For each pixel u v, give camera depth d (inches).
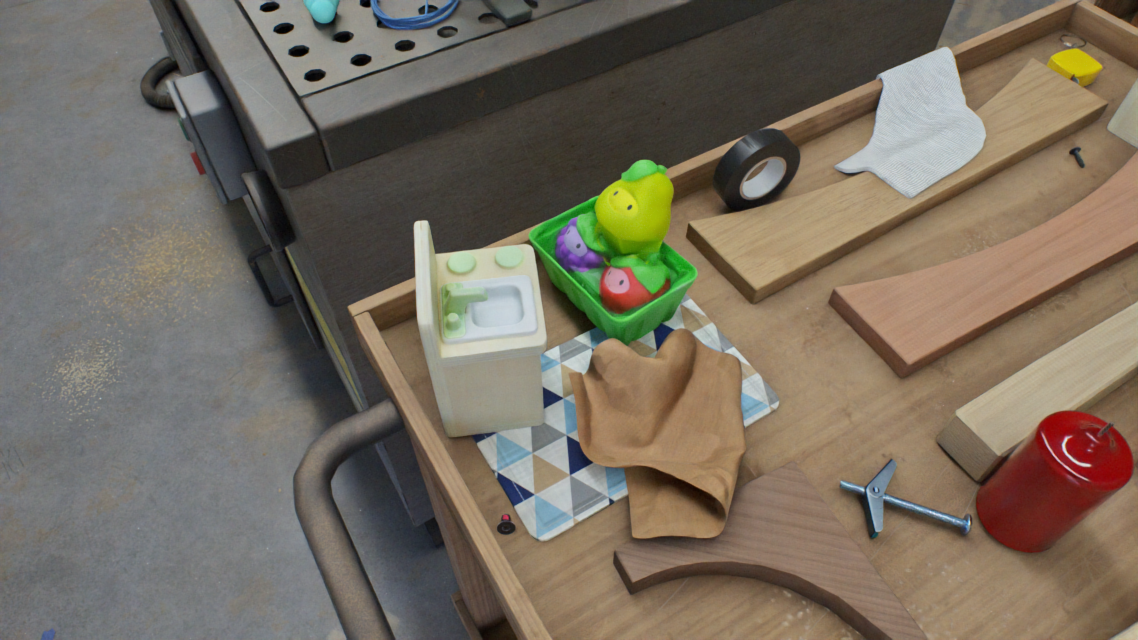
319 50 26.63
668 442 20.93
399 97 24.96
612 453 20.70
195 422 56.71
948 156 26.96
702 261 25.29
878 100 29.43
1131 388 22.19
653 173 21.39
